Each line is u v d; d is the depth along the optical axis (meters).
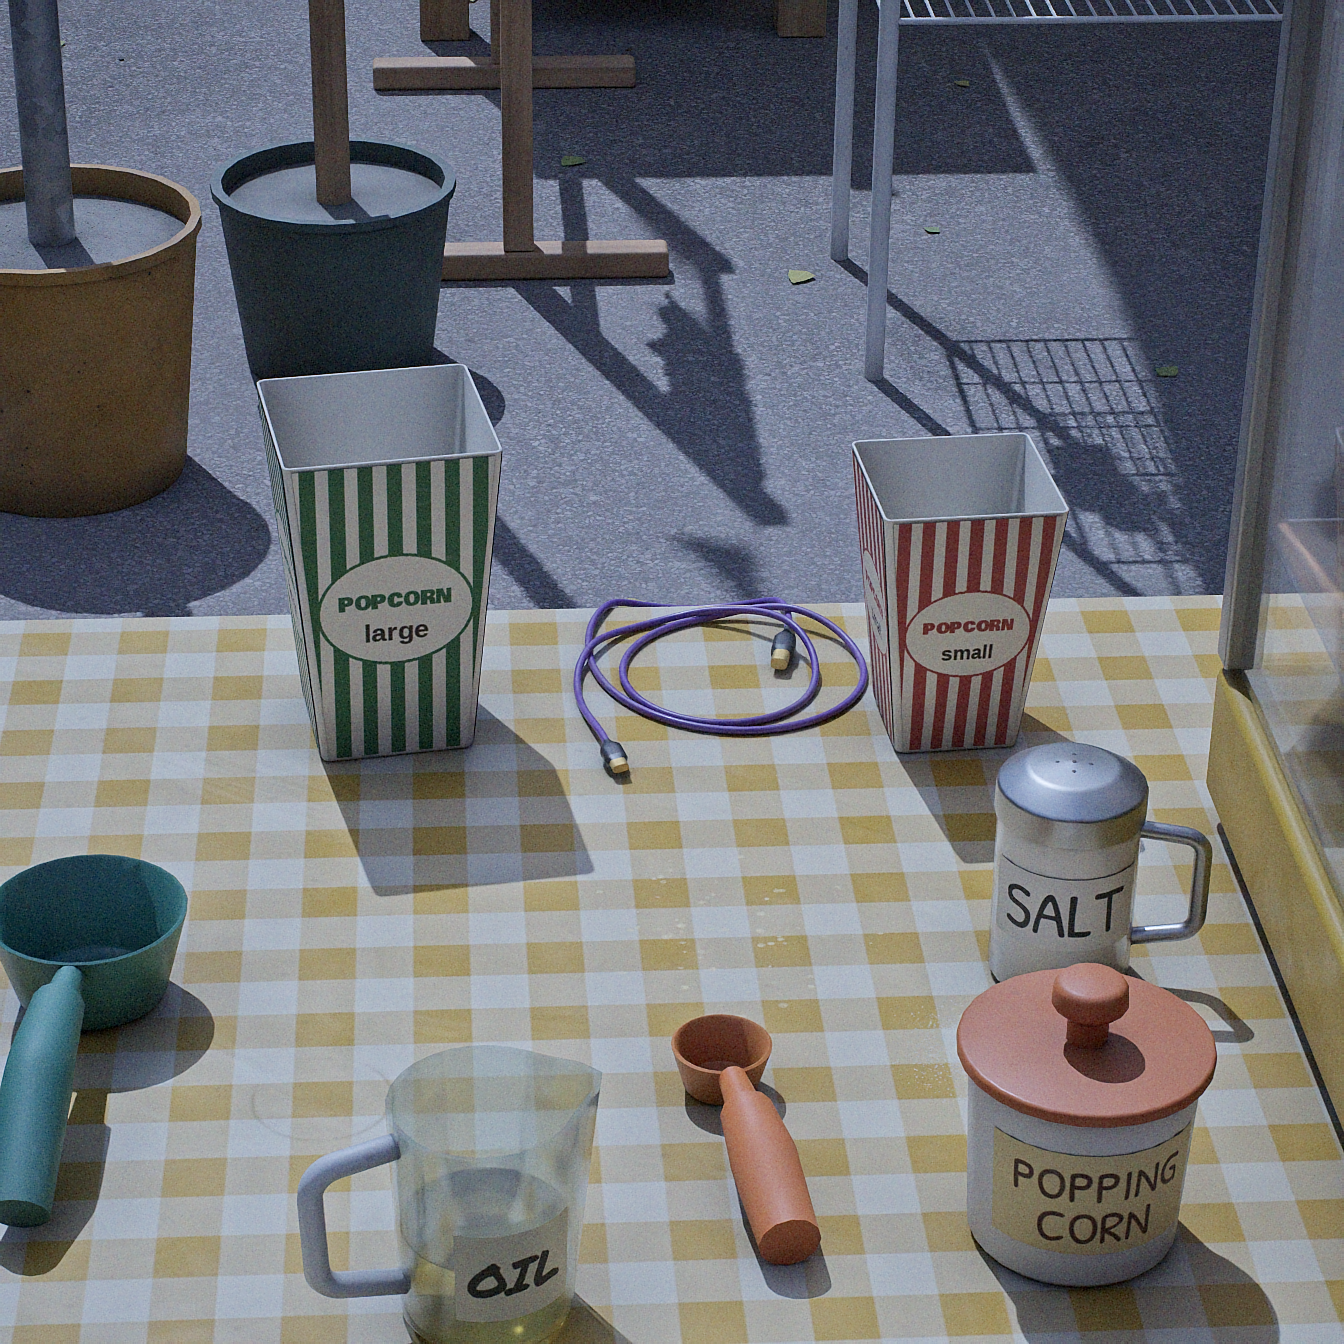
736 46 4.860
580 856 1.578
